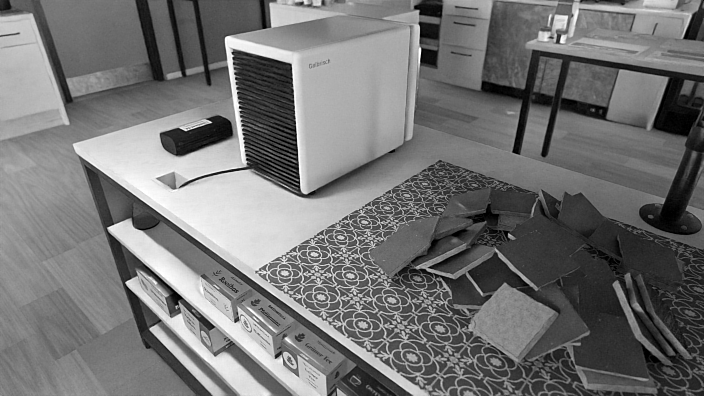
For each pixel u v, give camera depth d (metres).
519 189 1.142
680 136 3.665
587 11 3.736
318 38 1.035
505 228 0.943
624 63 2.267
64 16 4.270
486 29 4.357
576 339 0.668
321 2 3.754
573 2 2.513
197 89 4.796
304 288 0.836
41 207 2.799
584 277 0.765
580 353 0.668
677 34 3.395
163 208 1.085
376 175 1.213
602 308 0.733
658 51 2.321
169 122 1.549
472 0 4.340
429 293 0.822
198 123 1.376
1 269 2.294
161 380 1.728
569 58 2.463
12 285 2.191
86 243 2.478
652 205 1.061
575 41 2.529
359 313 0.781
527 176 1.203
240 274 0.940
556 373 0.675
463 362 0.693
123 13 4.637
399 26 1.155
